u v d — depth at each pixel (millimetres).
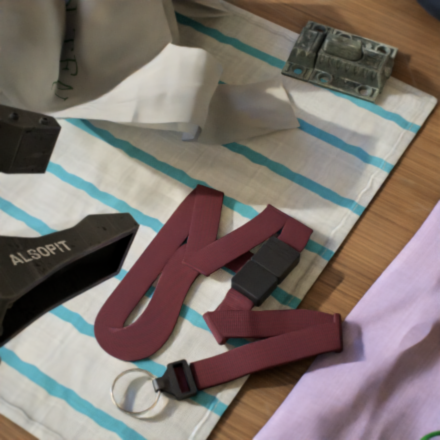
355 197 567
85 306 523
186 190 569
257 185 571
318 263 540
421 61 633
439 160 585
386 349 509
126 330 512
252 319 512
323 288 532
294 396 492
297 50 622
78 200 564
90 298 526
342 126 598
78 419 485
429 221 555
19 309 351
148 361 504
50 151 432
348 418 486
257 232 546
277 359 498
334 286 533
